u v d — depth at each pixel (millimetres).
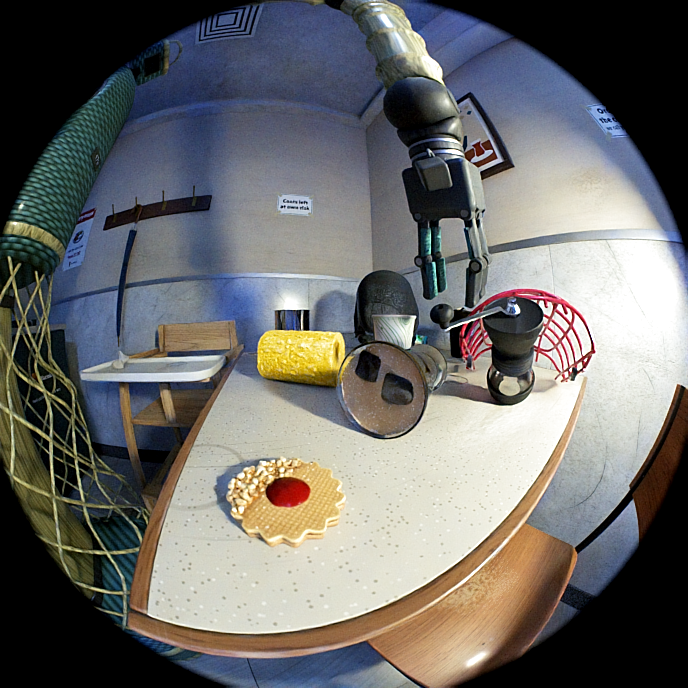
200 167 729
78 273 486
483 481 94
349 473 121
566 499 218
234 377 344
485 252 182
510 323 156
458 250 631
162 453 850
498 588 94
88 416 597
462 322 178
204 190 783
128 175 500
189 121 557
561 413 146
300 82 602
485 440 140
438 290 255
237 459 126
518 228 392
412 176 163
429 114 98
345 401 187
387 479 113
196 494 82
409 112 104
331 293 1152
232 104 589
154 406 535
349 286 1187
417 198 176
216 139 707
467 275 186
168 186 677
